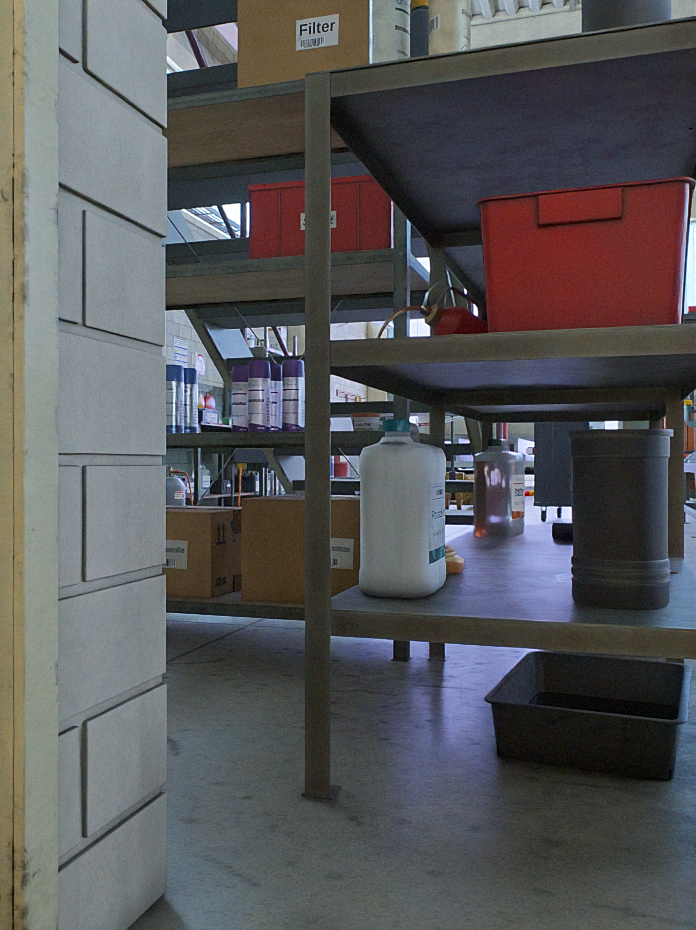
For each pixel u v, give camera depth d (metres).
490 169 1.657
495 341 1.176
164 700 0.959
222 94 2.261
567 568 1.734
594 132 1.471
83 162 0.810
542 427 7.080
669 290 1.201
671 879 1.004
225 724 1.599
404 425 1.365
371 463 1.356
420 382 1.863
